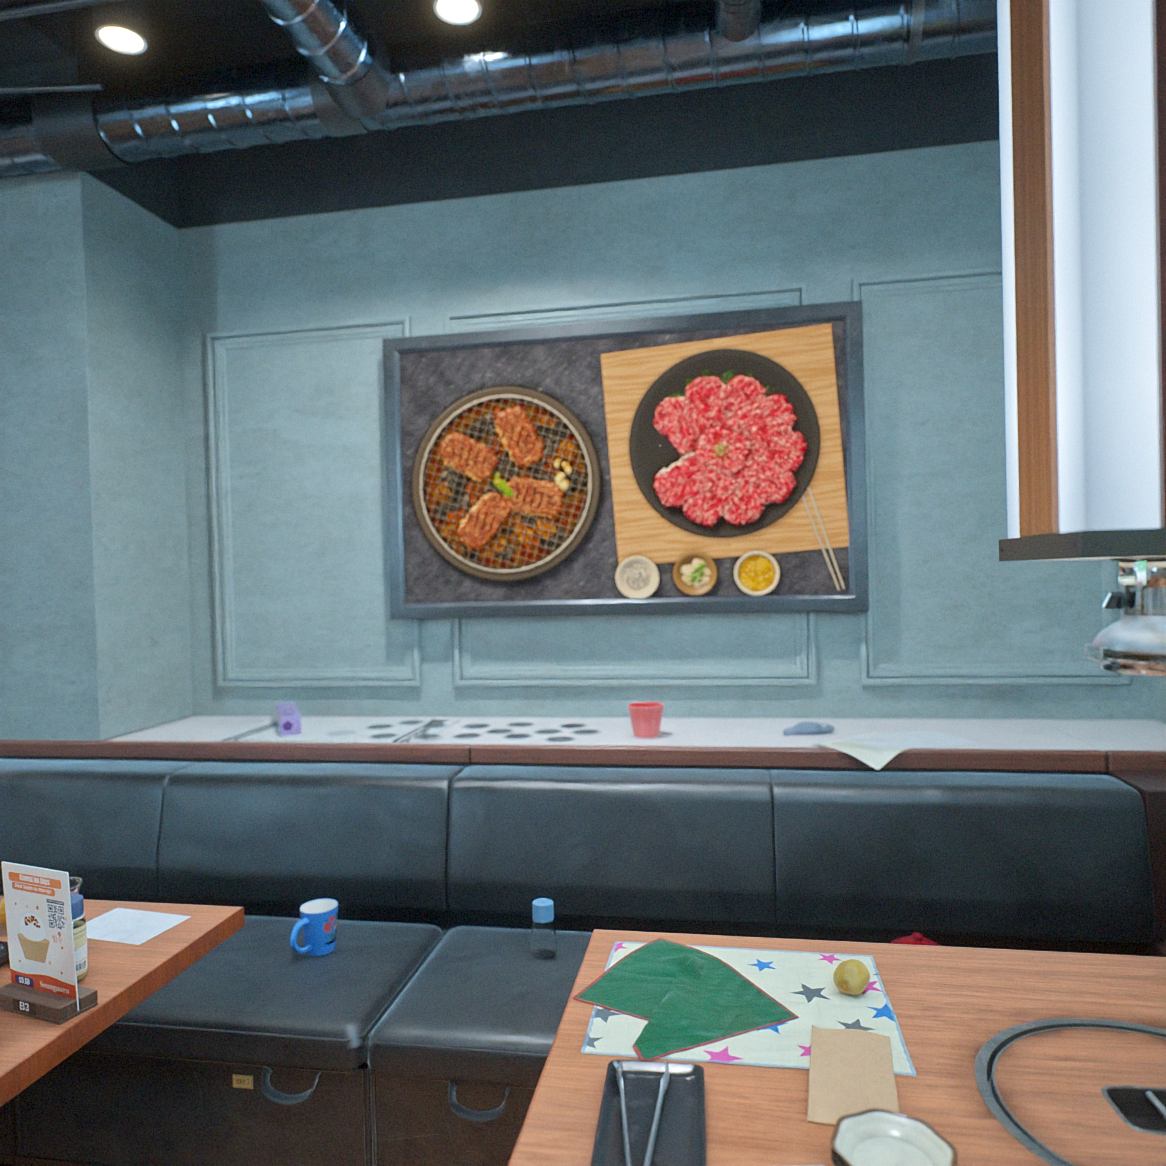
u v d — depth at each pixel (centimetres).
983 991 125.0
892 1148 88.3
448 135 296.8
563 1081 105.6
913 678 270.9
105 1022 128.4
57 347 270.7
